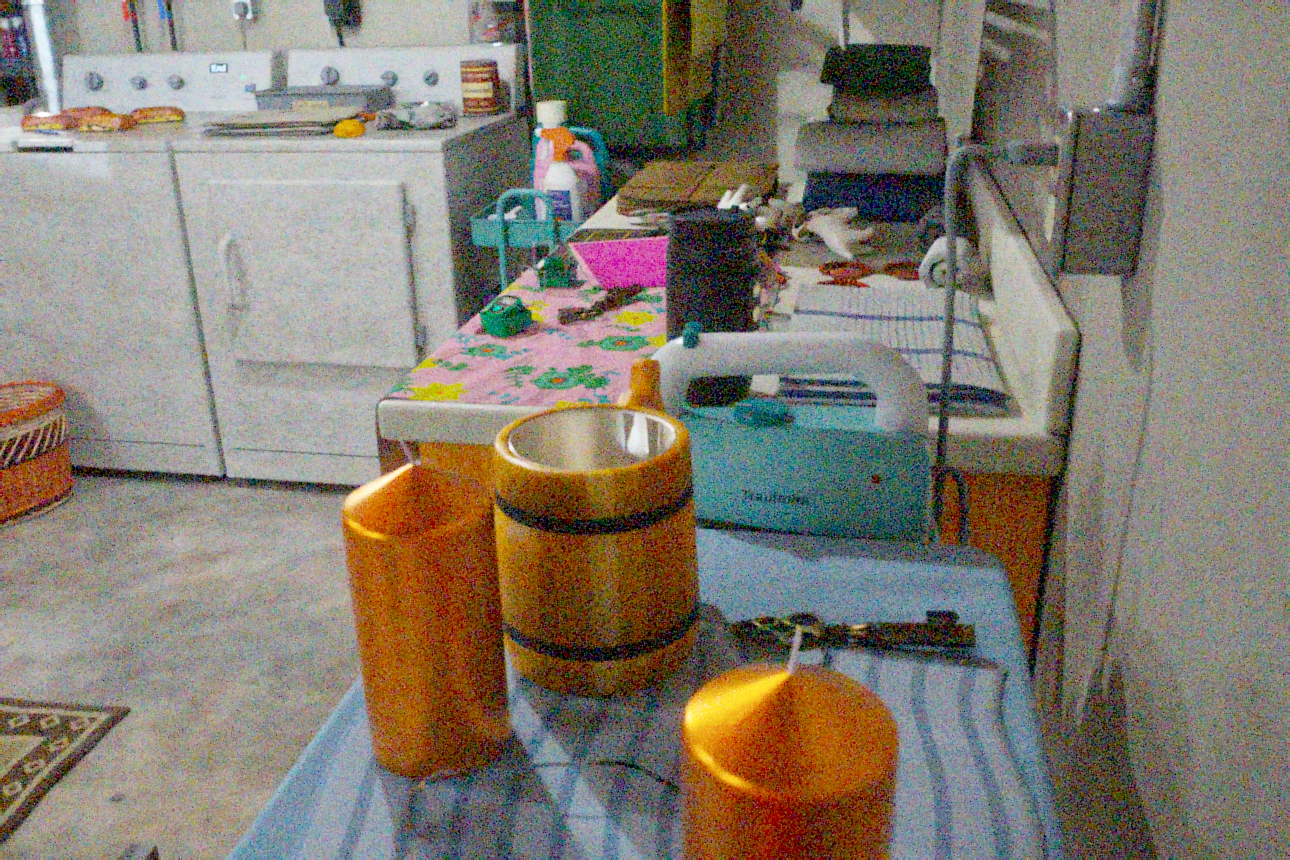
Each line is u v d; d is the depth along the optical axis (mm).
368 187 2625
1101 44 868
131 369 2978
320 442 2945
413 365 2774
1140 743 657
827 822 339
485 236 2656
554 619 588
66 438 2972
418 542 496
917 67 1672
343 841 505
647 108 2883
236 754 1999
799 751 343
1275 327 477
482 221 2640
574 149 2731
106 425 3059
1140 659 668
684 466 590
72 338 2977
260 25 3348
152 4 3384
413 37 3278
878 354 782
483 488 533
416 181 2636
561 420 643
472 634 524
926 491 770
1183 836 565
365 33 3299
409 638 513
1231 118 548
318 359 2816
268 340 2822
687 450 594
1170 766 595
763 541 768
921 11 3003
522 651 607
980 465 947
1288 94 473
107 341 2960
